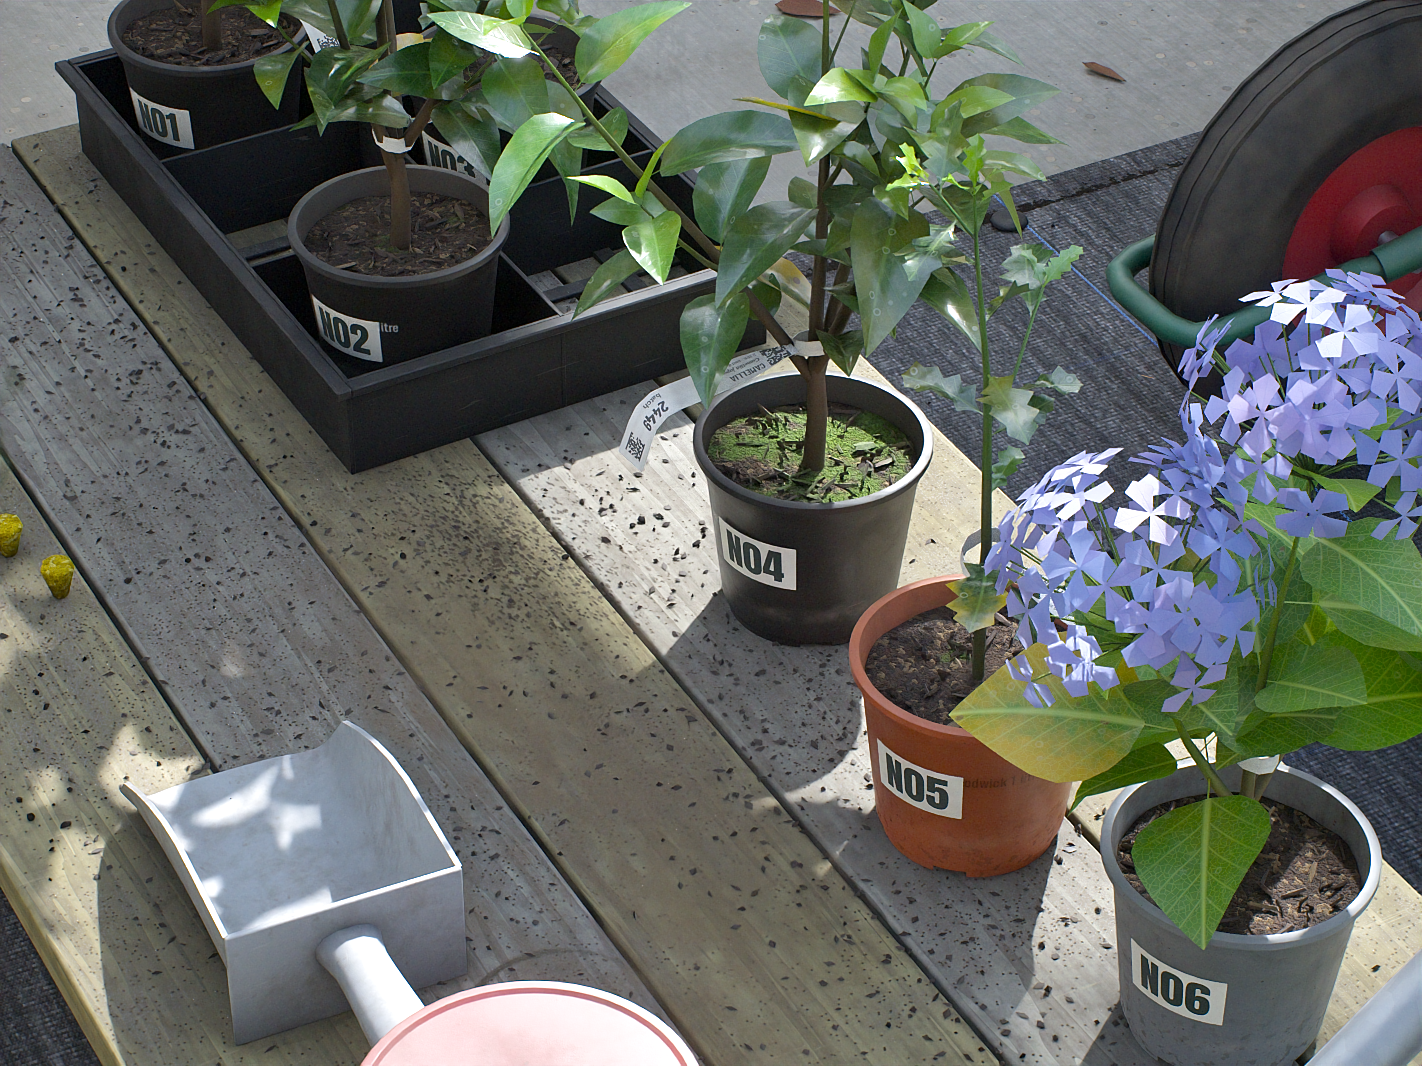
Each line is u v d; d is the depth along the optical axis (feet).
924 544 6.643
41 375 7.082
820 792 6.081
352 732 5.995
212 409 7.009
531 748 6.172
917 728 5.672
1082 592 4.831
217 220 7.470
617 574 6.567
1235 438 4.803
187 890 5.718
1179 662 4.875
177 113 7.407
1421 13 8.849
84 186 7.655
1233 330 8.882
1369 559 4.944
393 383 6.706
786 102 10.943
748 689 6.302
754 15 11.384
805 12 11.385
